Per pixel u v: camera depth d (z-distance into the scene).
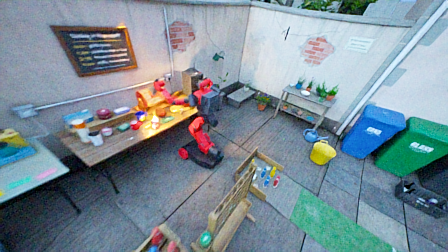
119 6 2.103
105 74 2.266
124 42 2.260
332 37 3.328
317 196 2.728
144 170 2.683
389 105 3.320
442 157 3.080
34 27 1.748
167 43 2.708
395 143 3.065
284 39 3.785
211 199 2.445
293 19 3.553
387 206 2.794
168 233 1.388
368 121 3.074
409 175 3.347
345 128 3.874
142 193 2.417
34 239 2.018
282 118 4.280
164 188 2.495
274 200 2.511
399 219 2.671
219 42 3.618
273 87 4.399
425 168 3.279
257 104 4.674
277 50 3.959
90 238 2.029
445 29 2.707
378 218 2.625
